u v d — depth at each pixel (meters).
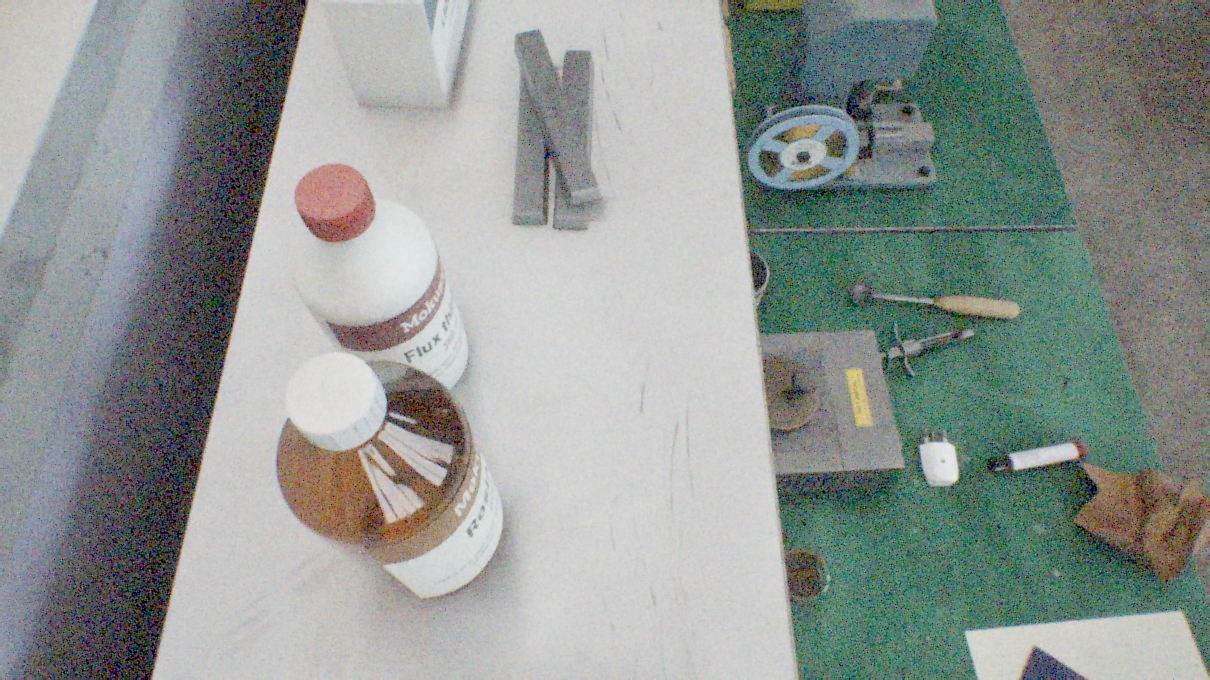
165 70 0.476
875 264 0.946
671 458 0.419
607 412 0.431
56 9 0.406
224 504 0.409
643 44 0.559
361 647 0.377
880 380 0.782
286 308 0.463
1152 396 1.707
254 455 0.421
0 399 0.342
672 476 0.414
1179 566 0.744
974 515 0.806
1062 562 0.784
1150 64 2.154
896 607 0.766
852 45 0.834
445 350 0.402
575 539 0.400
